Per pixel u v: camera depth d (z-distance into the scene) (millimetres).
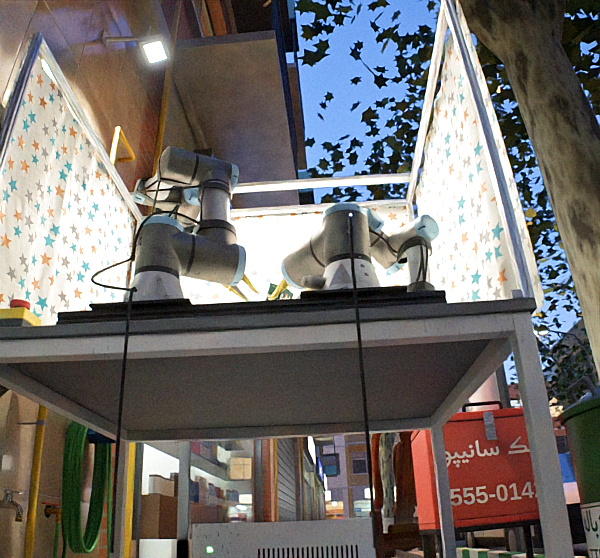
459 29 1178
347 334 893
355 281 858
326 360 1085
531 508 1736
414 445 2173
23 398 1765
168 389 1249
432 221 1218
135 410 1440
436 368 1172
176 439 1678
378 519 2268
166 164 1175
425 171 1831
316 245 1064
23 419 1751
